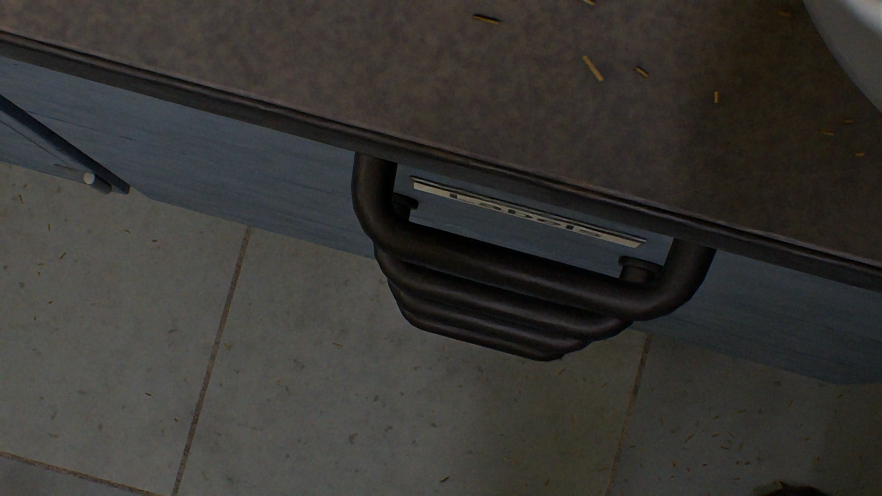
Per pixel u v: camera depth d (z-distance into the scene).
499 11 0.455
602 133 0.453
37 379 1.345
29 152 1.100
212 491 1.338
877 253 0.451
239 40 0.455
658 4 0.456
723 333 1.068
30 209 1.355
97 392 1.344
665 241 0.704
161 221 1.355
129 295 1.350
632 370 1.346
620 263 0.796
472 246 0.603
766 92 0.454
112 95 0.719
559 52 0.455
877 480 1.340
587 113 0.453
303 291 1.350
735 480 1.339
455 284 0.792
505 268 0.602
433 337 1.348
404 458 1.340
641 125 0.453
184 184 1.051
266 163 0.816
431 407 1.343
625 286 0.603
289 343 1.347
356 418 1.343
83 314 1.349
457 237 0.605
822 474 1.340
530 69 0.454
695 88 0.454
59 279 1.351
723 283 0.798
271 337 1.348
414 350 1.347
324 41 0.455
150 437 1.341
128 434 1.341
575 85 0.454
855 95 0.454
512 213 0.731
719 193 0.452
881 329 0.810
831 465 1.341
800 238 0.451
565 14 0.455
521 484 1.339
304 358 1.346
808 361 1.104
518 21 0.455
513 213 0.730
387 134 0.454
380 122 0.453
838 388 1.345
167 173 1.008
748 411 1.344
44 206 1.355
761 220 0.451
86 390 1.344
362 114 0.453
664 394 1.345
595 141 0.453
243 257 1.353
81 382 1.344
